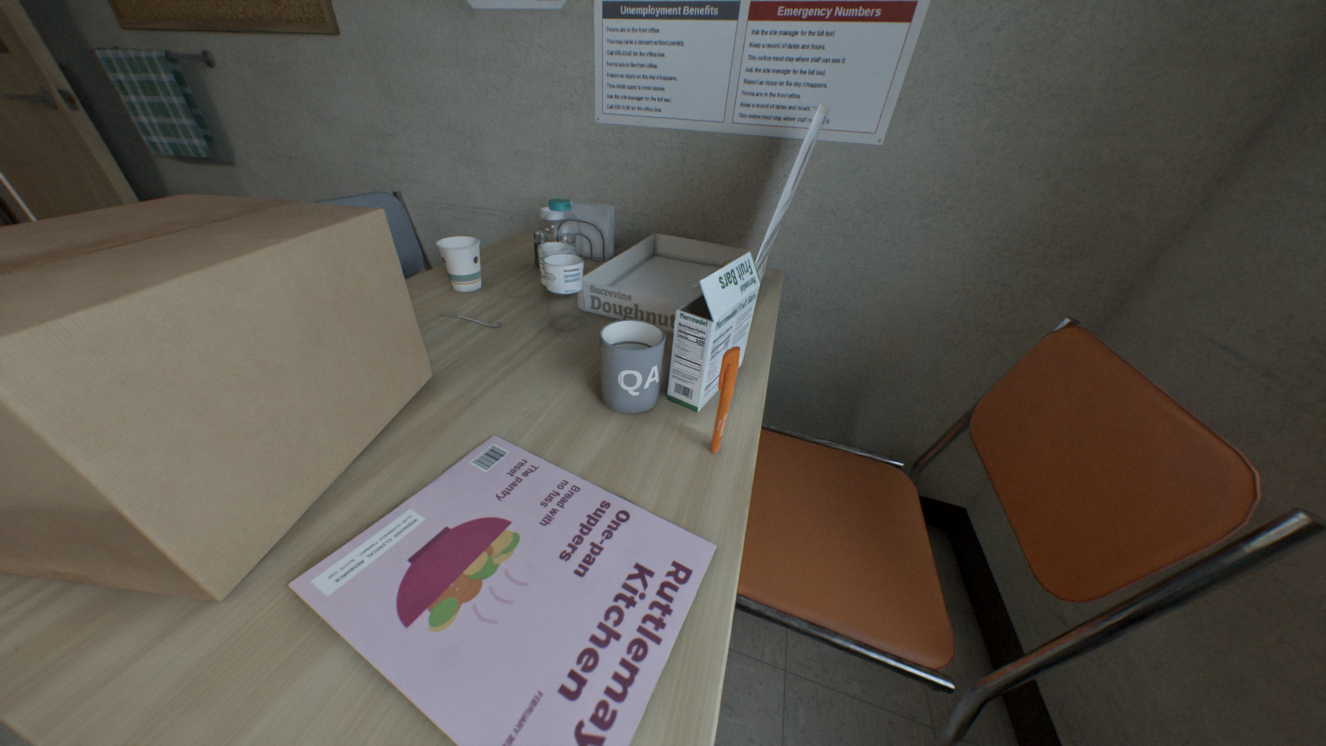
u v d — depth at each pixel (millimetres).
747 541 718
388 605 301
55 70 1315
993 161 803
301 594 301
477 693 261
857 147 862
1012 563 987
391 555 334
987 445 683
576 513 379
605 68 937
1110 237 805
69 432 215
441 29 1010
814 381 1173
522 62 989
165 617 292
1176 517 396
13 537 272
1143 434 456
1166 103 694
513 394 534
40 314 210
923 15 732
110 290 236
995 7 701
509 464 426
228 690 259
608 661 280
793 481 841
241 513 309
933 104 789
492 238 1279
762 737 824
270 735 243
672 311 687
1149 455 441
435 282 835
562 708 257
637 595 319
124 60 1289
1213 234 707
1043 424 590
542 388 549
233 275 287
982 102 766
